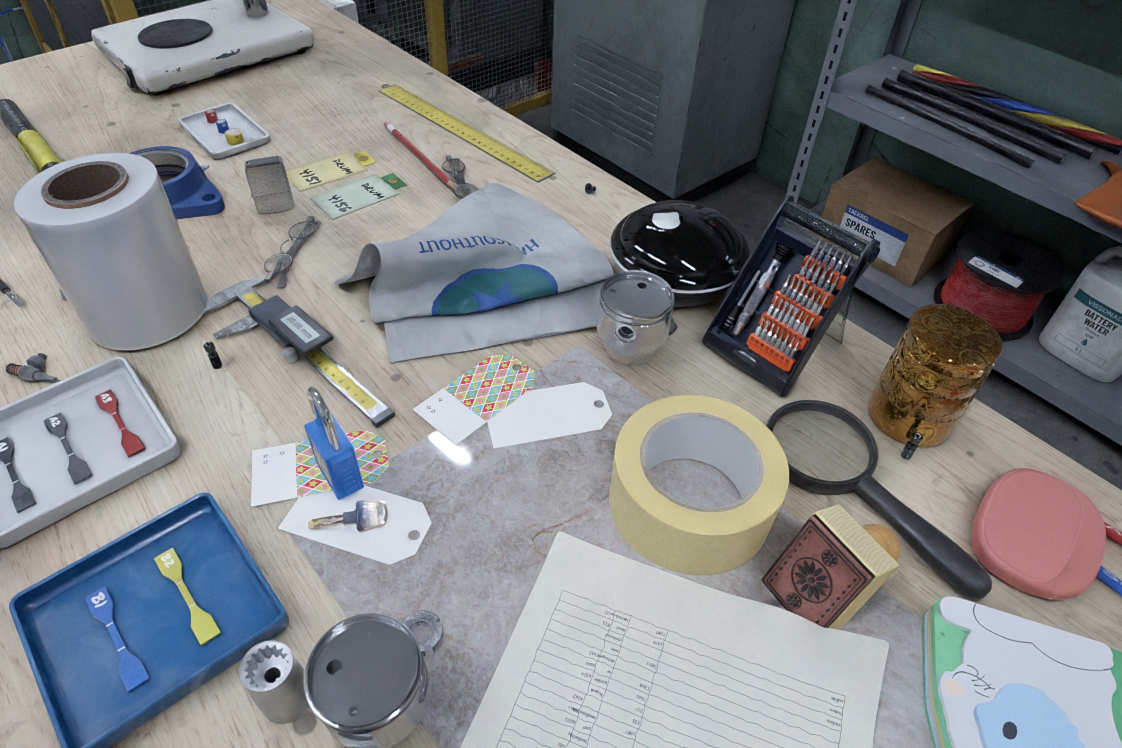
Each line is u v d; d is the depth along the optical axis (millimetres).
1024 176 1521
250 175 715
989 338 516
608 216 766
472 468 534
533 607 460
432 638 436
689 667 437
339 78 973
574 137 2462
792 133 2301
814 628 434
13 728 399
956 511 523
